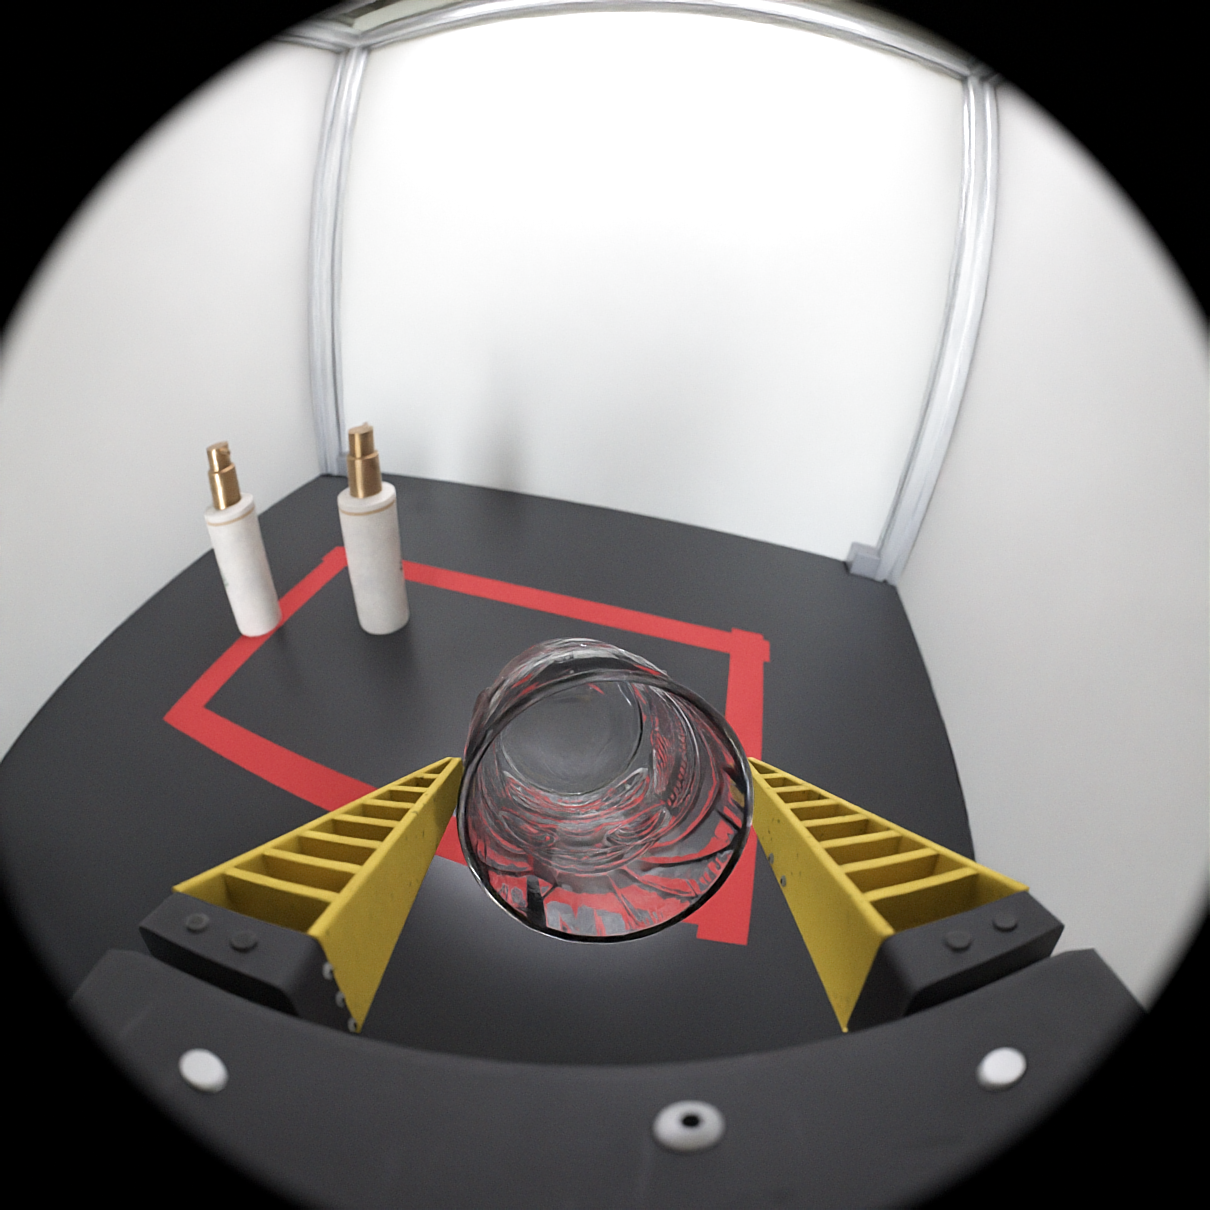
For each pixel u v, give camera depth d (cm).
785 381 62.6
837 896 7.4
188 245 36.6
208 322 46.8
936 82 28.1
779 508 73.1
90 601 40.1
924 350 54.3
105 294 28.0
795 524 73.8
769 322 58.5
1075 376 28.4
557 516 75.5
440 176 53.3
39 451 27.2
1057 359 30.9
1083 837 22.0
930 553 60.2
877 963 5.7
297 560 60.6
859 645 58.0
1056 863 23.9
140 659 42.2
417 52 38.4
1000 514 43.1
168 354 42.4
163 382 43.4
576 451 75.4
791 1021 25.0
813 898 8.4
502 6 30.6
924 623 58.9
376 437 81.0
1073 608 29.5
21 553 27.7
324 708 42.4
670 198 51.4
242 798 33.3
